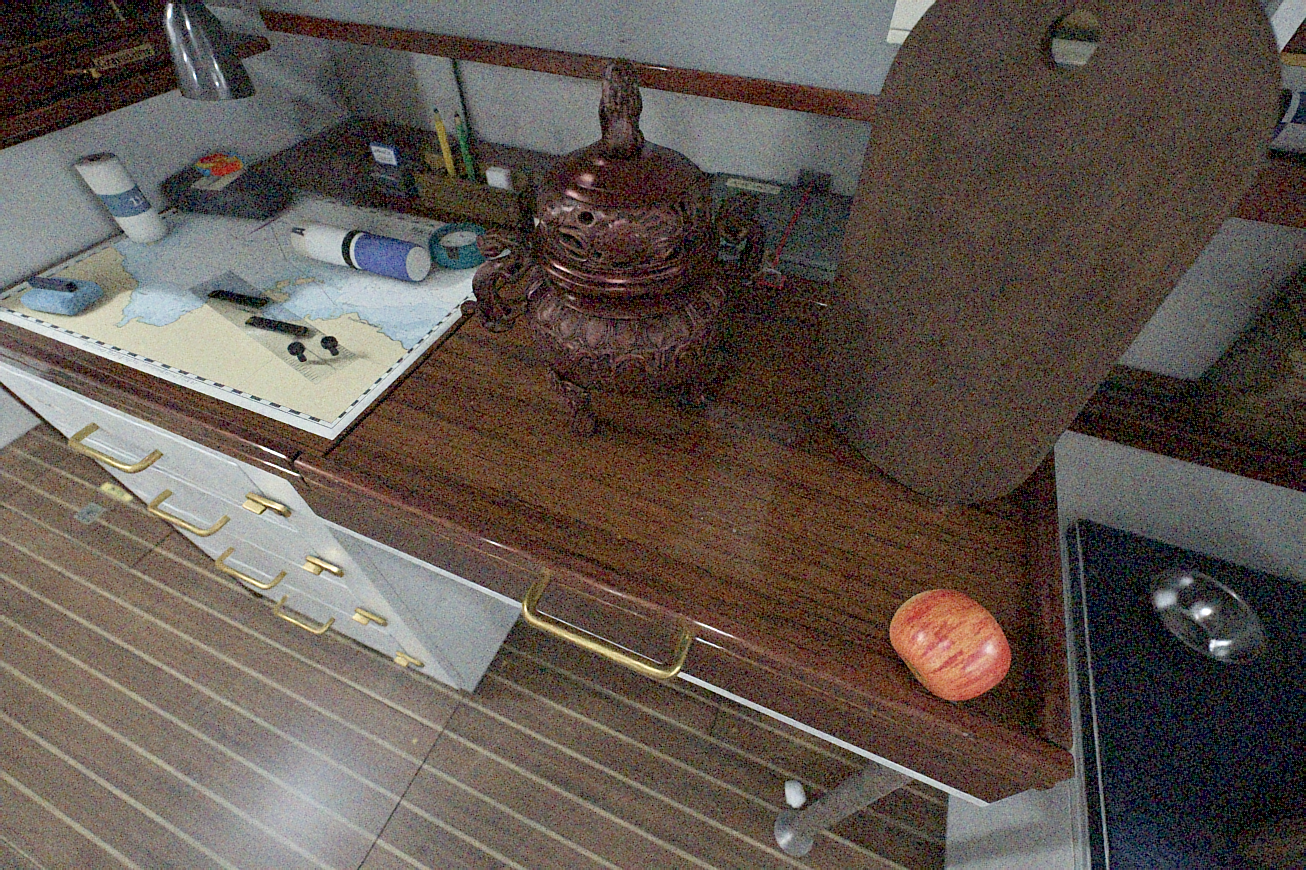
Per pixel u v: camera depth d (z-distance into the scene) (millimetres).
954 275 407
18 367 676
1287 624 804
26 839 1008
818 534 512
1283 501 803
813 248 778
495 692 1178
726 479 553
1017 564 494
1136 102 287
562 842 1010
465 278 778
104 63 653
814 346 687
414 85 1062
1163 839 637
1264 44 246
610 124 414
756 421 604
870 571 488
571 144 1021
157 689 1178
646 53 624
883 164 412
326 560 774
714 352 518
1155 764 686
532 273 525
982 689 382
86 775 1074
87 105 640
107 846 1002
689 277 451
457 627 1031
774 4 548
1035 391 398
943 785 470
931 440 493
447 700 1167
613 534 511
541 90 972
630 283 439
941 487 508
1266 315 756
